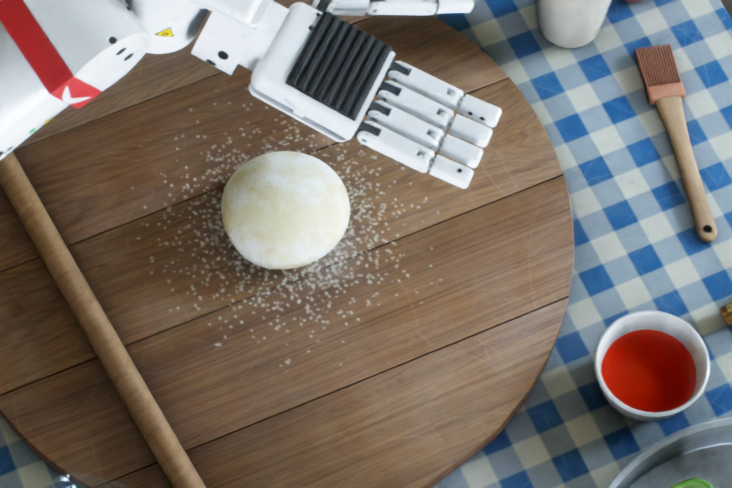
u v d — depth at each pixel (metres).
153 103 1.984
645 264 1.940
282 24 1.560
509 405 1.853
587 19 1.986
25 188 1.917
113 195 1.940
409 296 1.899
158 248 1.917
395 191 1.945
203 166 1.955
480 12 2.059
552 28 2.013
